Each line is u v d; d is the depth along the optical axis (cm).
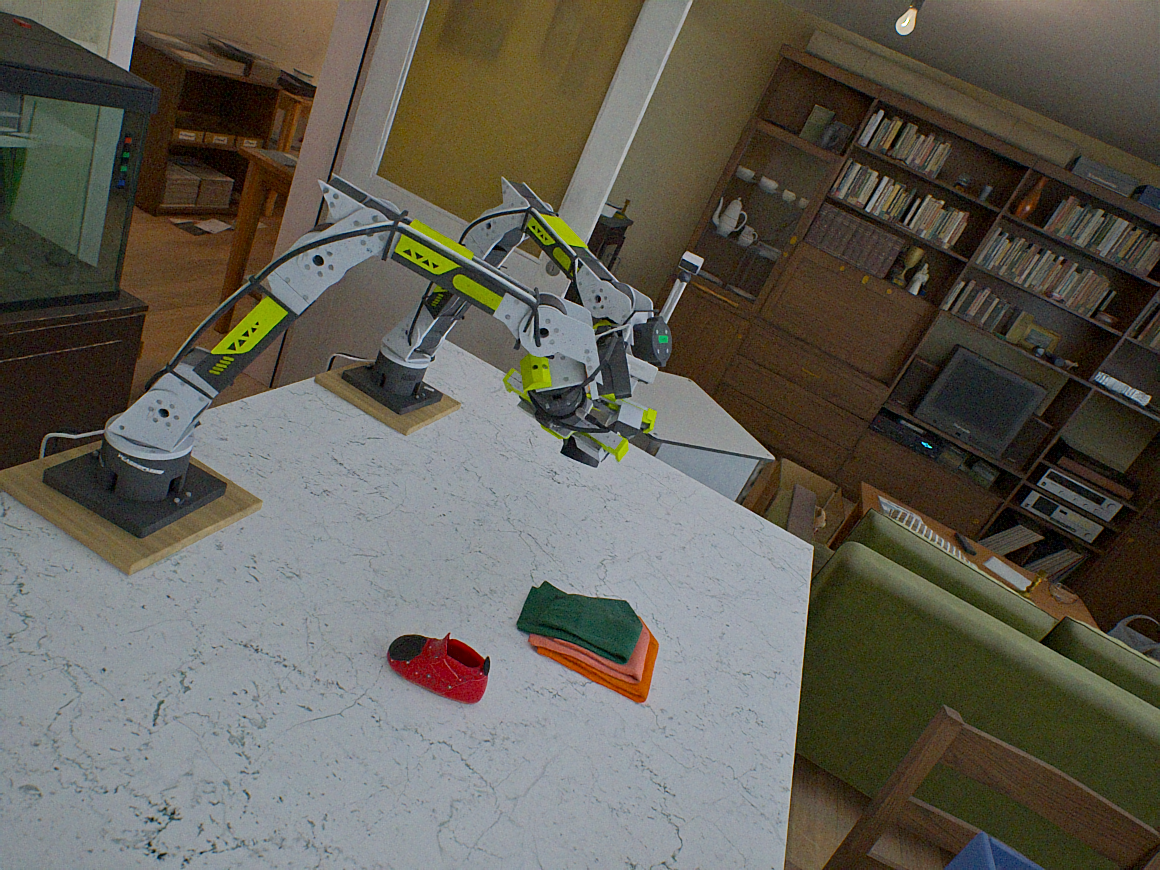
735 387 474.8
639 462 168.9
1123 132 381.6
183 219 418.4
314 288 80.3
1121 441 456.6
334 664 84.2
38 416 153.0
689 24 471.1
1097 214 411.3
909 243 463.6
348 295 273.3
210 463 105.7
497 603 105.3
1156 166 415.2
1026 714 196.8
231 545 93.5
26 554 79.8
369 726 79.1
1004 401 427.2
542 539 124.5
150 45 378.2
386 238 77.8
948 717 118.9
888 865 126.8
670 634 116.2
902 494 462.4
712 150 486.6
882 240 446.9
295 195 272.9
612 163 232.9
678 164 495.7
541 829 76.9
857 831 127.0
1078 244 417.7
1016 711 197.4
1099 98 345.7
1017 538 455.9
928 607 198.4
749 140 473.0
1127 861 117.7
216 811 65.1
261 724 74.1
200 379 84.3
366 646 88.4
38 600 75.7
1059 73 337.6
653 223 511.2
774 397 468.2
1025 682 194.7
